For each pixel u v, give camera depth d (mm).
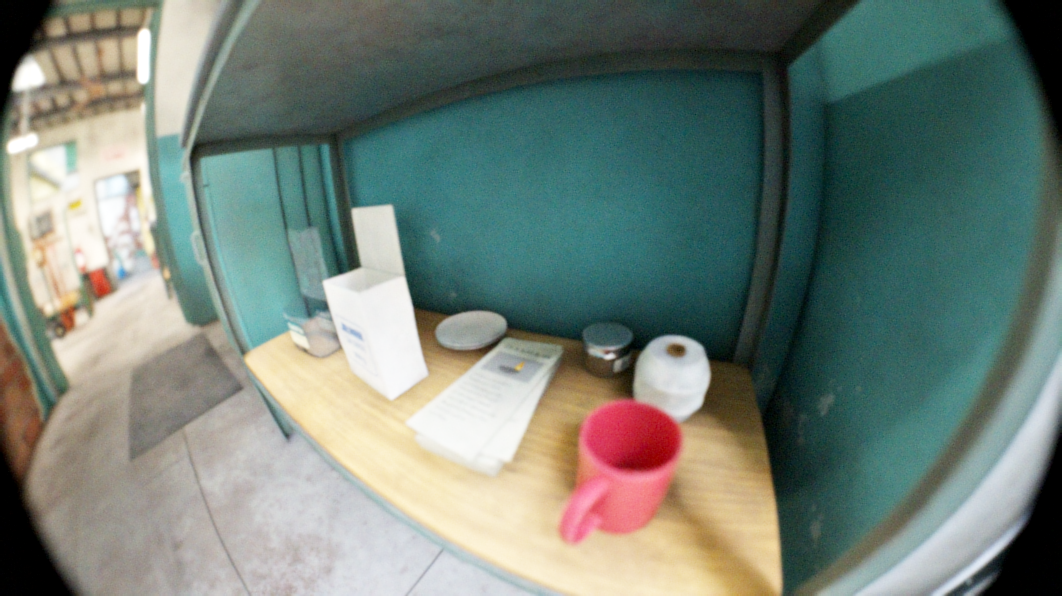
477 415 329
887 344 153
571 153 448
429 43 286
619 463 271
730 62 281
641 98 373
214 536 272
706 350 452
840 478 168
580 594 157
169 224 947
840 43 174
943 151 78
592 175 446
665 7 210
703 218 393
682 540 185
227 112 285
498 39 300
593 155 435
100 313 1419
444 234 616
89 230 1680
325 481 477
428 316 652
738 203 362
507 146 490
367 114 550
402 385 406
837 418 208
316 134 595
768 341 397
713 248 400
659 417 228
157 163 852
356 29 214
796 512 219
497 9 228
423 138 560
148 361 769
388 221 372
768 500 194
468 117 502
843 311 238
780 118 277
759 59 261
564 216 490
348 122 577
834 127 238
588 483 182
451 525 220
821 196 297
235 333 472
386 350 380
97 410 384
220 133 350
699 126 352
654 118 376
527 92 441
